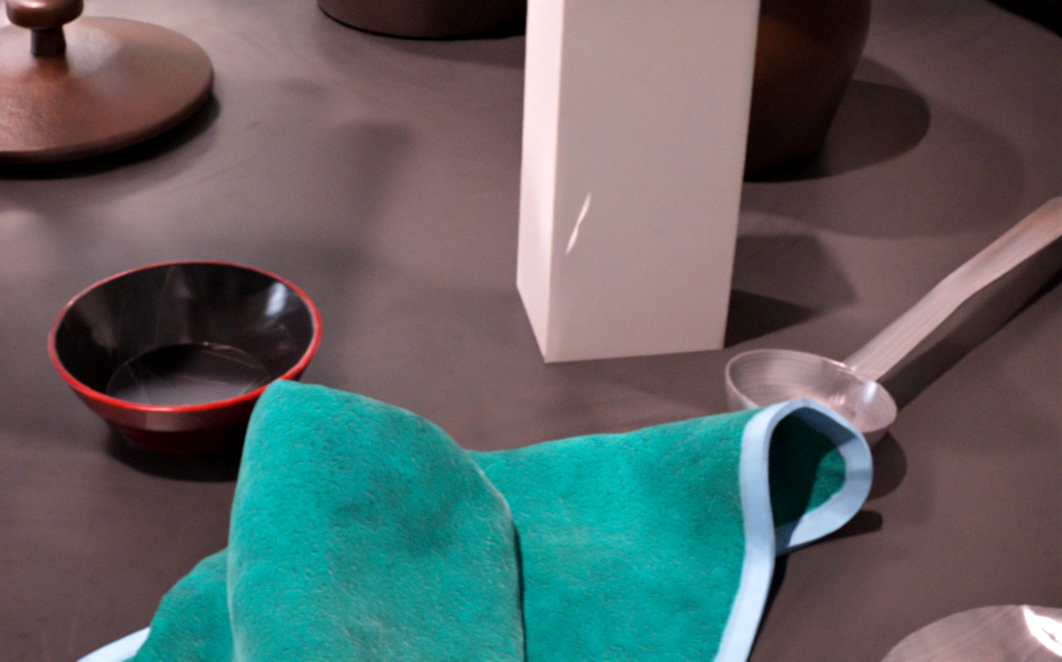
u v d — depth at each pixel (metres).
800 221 0.568
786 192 0.585
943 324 0.514
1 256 0.544
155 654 0.373
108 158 0.603
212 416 0.433
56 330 0.459
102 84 0.612
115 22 0.672
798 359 0.465
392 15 0.685
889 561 0.419
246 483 0.387
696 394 0.481
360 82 0.657
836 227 0.565
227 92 0.650
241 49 0.685
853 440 0.416
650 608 0.399
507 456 0.438
